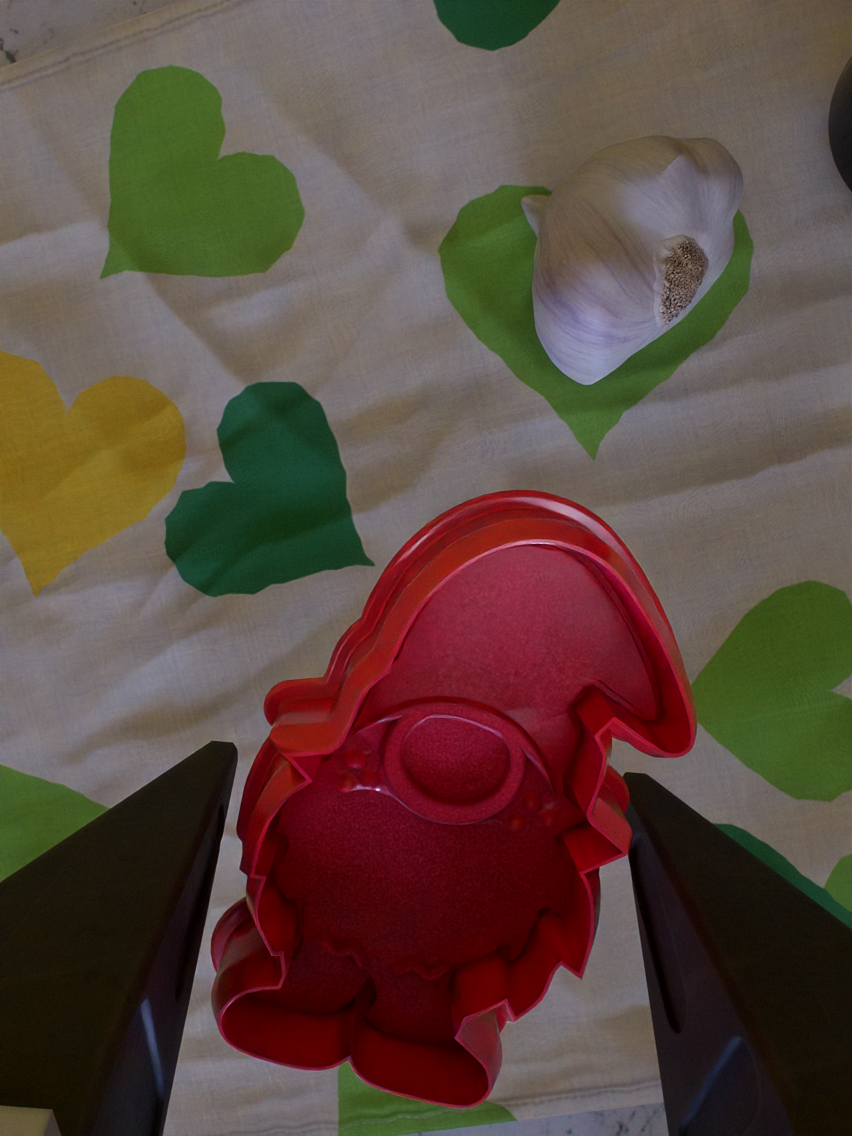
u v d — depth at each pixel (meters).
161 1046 0.082
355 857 0.101
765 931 0.087
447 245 0.261
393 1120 0.282
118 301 0.277
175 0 0.269
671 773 0.261
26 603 0.288
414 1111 0.280
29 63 0.276
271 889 0.102
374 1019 0.106
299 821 0.100
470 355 0.262
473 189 0.259
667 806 0.110
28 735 0.291
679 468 0.255
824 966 0.082
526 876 0.102
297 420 0.271
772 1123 0.069
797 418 0.250
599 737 0.091
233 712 0.280
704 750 0.260
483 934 0.103
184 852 0.091
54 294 0.280
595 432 0.258
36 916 0.080
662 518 0.257
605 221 0.206
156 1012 0.079
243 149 0.268
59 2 0.274
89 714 0.288
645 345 0.235
